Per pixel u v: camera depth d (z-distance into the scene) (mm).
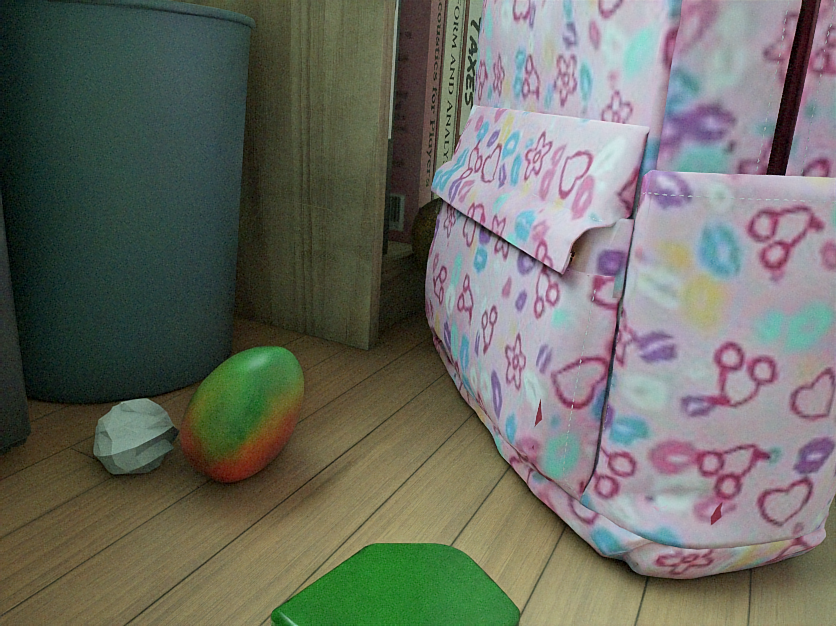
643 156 308
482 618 285
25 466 404
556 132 381
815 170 306
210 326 528
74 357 468
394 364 600
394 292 684
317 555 349
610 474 339
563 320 332
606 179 317
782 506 323
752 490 320
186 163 461
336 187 596
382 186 588
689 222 296
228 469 377
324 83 575
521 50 430
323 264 623
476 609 290
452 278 505
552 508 377
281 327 666
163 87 430
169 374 505
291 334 653
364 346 626
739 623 319
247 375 377
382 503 397
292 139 604
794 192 281
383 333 673
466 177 492
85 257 444
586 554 364
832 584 350
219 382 380
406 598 293
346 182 590
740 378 302
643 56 303
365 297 611
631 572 352
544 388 344
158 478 404
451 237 517
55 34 390
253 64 603
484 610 290
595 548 357
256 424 375
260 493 398
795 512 327
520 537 375
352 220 597
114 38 402
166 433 404
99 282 453
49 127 409
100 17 394
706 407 310
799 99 296
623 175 310
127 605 304
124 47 407
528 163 402
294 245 633
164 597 311
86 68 402
